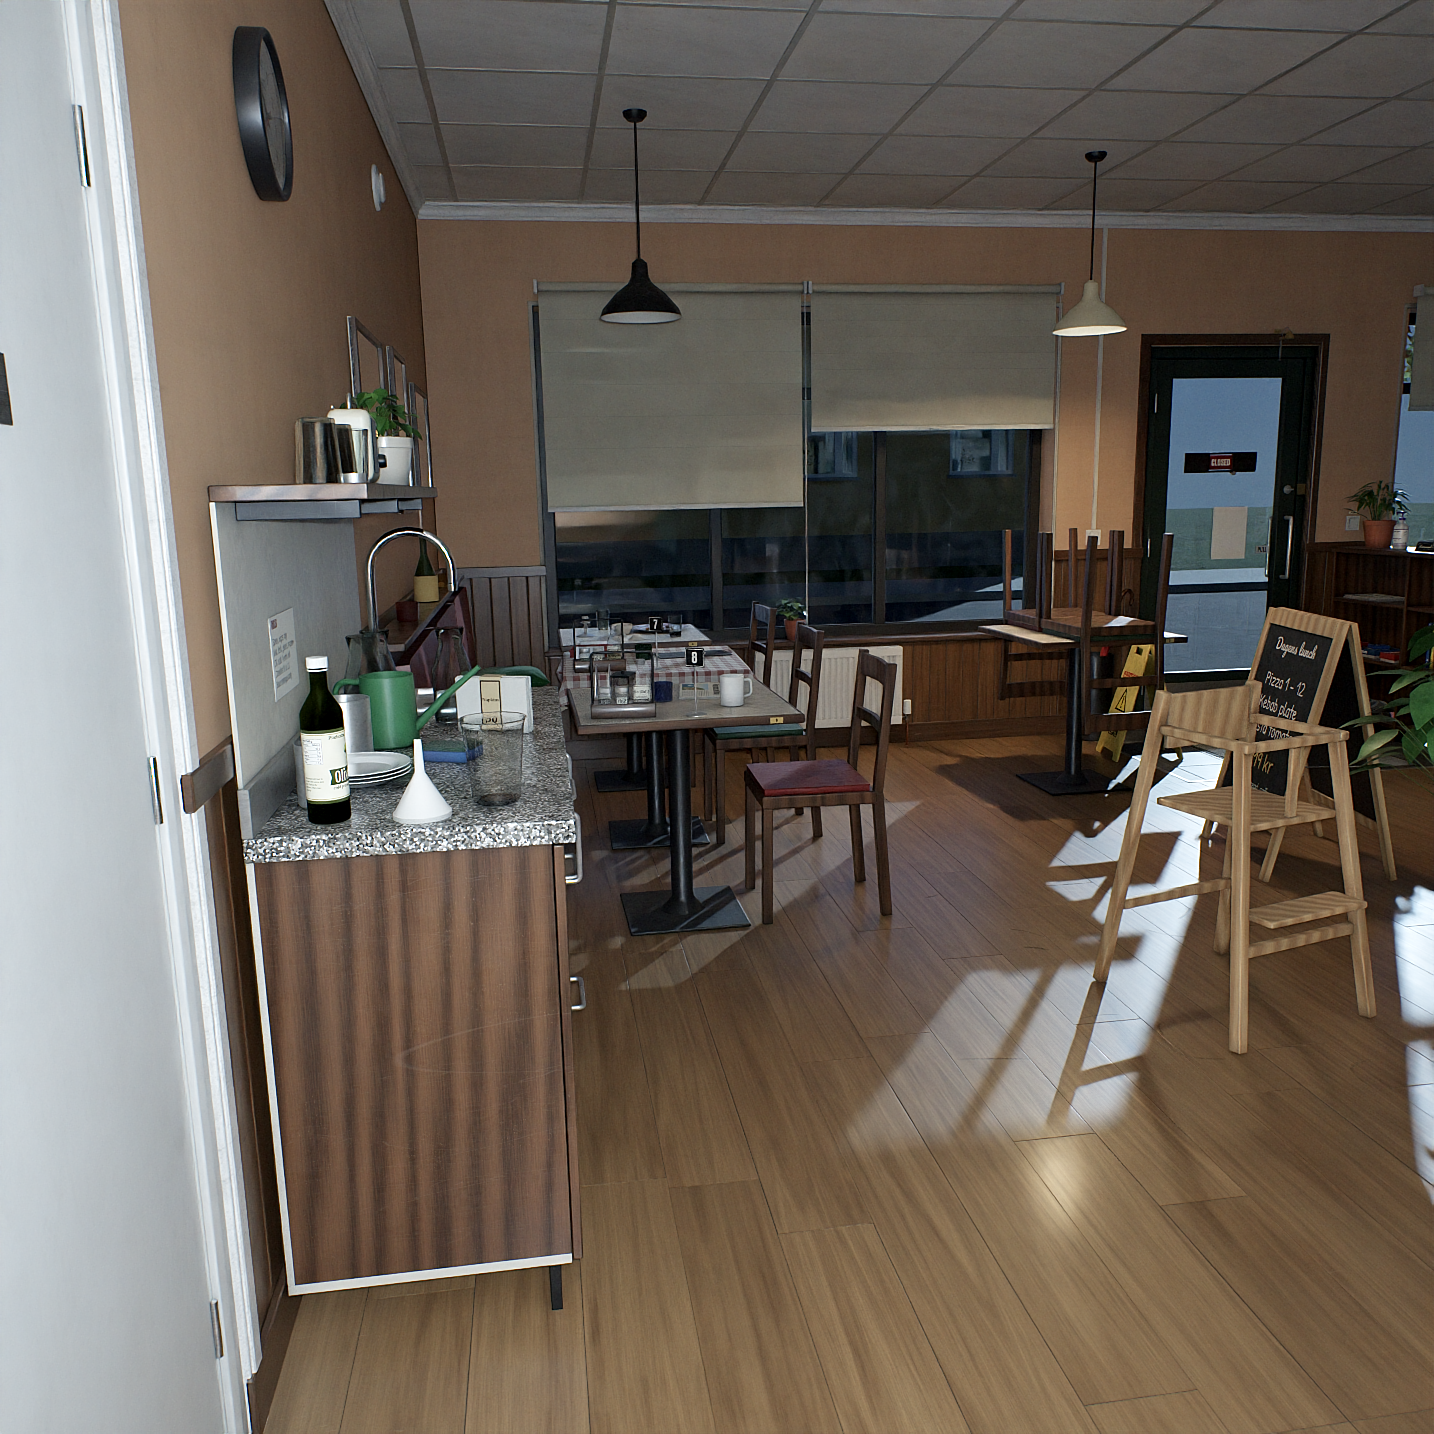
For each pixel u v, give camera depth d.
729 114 4.489
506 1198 2.030
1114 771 5.880
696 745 6.459
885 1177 2.464
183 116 1.806
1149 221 6.309
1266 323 6.538
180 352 1.728
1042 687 6.018
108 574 1.425
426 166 5.110
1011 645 6.654
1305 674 4.230
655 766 4.877
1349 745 4.280
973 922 3.890
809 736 4.784
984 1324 2.027
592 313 5.949
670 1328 2.033
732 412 6.143
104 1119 1.329
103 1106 1.328
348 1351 1.994
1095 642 5.168
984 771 5.936
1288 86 4.304
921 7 3.524
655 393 6.065
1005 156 5.142
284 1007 1.908
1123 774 5.816
